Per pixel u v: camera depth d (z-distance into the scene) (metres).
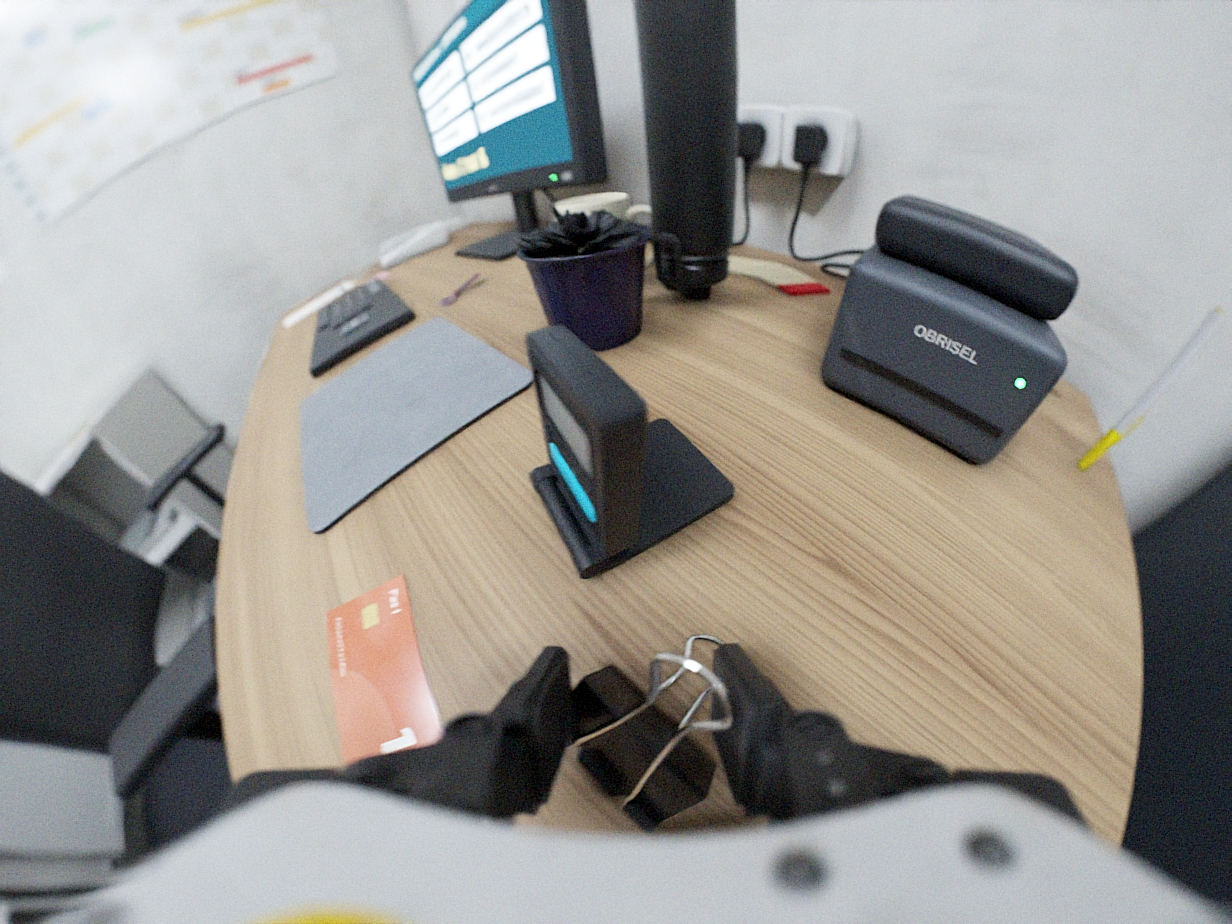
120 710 0.140
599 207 0.254
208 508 0.594
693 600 0.130
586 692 0.092
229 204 0.482
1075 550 0.099
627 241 0.205
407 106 0.650
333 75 0.448
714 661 0.091
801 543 0.139
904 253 0.131
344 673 0.116
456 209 0.996
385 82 0.556
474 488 0.180
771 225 0.399
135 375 0.474
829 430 0.179
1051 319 0.088
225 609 0.137
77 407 0.342
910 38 0.121
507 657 0.122
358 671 0.117
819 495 0.153
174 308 0.501
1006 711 0.072
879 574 0.123
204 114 0.285
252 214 0.548
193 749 0.512
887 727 0.085
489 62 0.274
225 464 0.762
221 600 0.141
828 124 0.225
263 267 0.657
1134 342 0.116
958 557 0.118
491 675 0.117
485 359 0.261
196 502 0.554
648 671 0.115
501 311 0.334
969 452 0.142
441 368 0.264
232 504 0.200
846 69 0.186
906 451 0.162
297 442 0.239
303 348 0.416
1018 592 0.099
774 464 0.168
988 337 0.104
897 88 0.168
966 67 0.107
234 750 0.085
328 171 0.632
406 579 0.147
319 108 0.492
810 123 0.237
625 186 0.524
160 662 0.495
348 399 0.261
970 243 0.100
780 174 0.336
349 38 0.398
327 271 0.817
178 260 0.449
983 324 0.103
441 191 0.917
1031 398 0.099
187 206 0.395
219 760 0.514
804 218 0.357
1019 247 0.084
